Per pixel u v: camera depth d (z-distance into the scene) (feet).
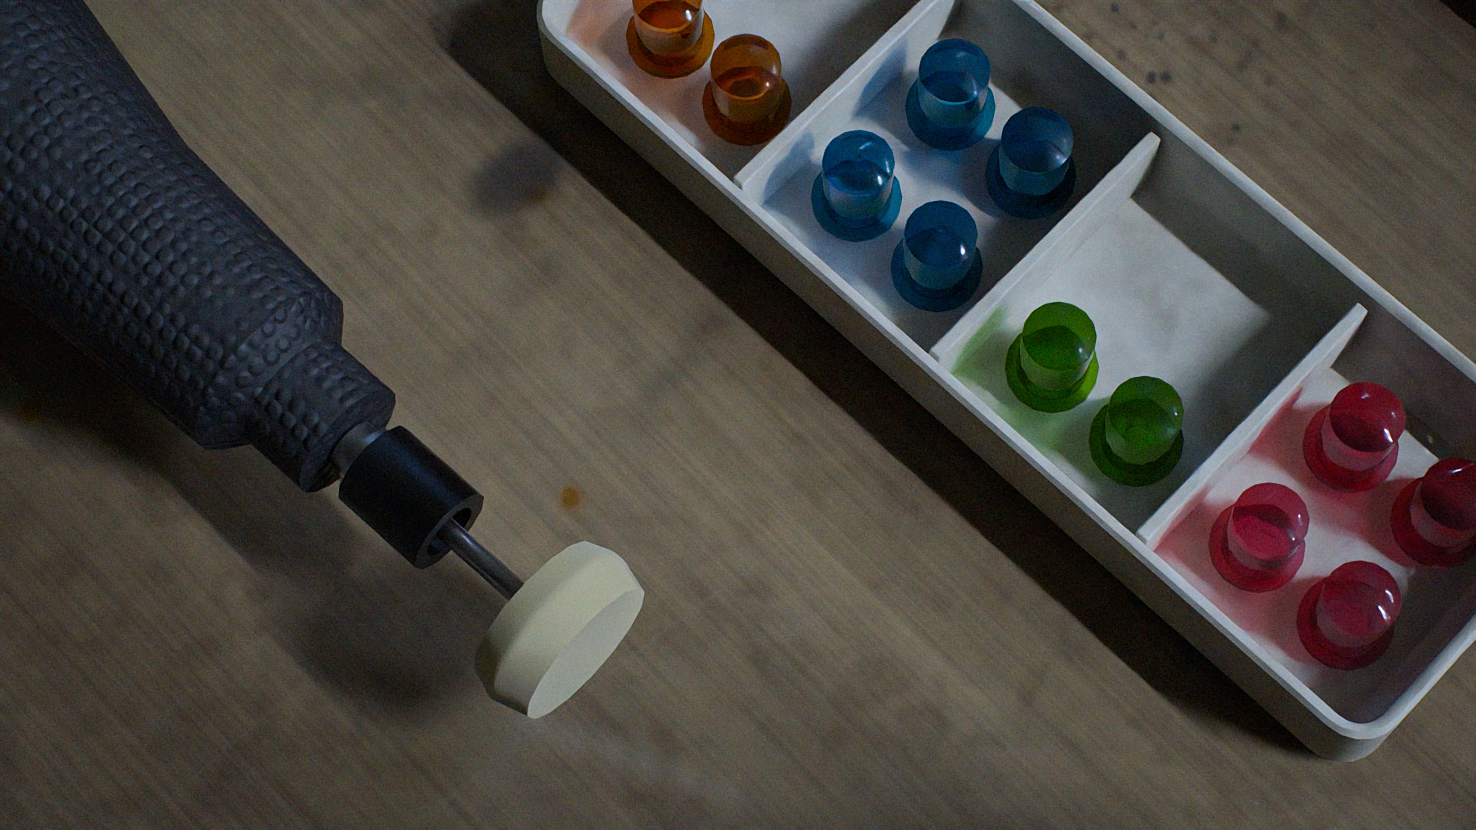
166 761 1.179
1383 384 1.218
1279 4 1.293
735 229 1.234
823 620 1.194
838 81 1.232
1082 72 1.238
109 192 1.134
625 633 1.141
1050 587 1.197
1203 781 1.166
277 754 1.179
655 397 1.232
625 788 1.171
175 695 1.189
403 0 1.304
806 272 1.202
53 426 1.233
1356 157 1.265
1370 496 1.201
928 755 1.173
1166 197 1.250
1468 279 1.243
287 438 1.124
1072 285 1.238
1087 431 1.214
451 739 1.180
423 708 1.185
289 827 1.168
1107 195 1.214
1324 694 1.171
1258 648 1.131
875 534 1.207
